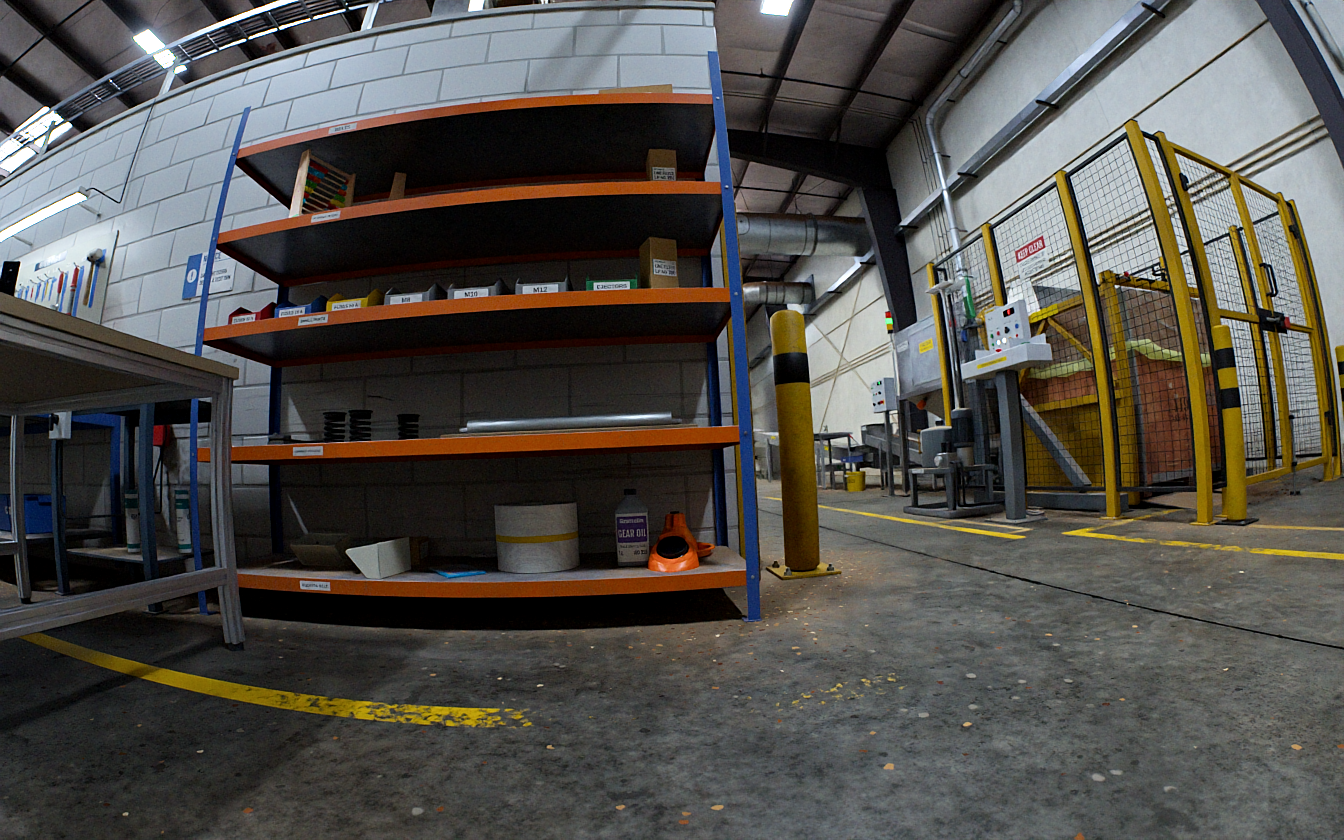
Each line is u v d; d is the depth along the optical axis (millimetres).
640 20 2140
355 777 592
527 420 1533
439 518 1875
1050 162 6212
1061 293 3947
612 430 1509
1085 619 1033
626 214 1711
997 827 438
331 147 1560
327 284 1909
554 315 1646
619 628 1431
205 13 5330
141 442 1228
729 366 2019
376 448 1390
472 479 1899
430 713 843
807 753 696
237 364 1842
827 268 15719
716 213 1736
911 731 713
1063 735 588
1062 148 5901
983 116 7516
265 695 807
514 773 661
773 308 20123
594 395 1965
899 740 692
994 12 6376
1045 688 752
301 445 1368
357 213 1442
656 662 1148
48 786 295
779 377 2099
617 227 1806
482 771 659
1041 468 3476
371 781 590
